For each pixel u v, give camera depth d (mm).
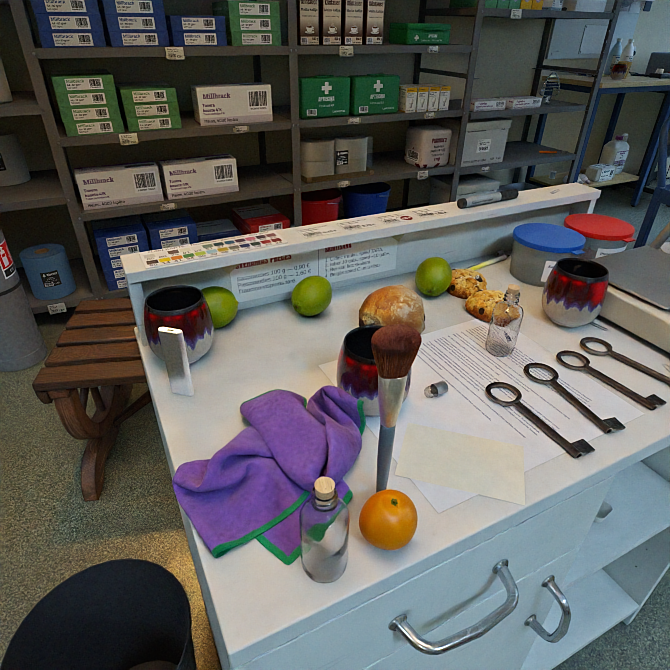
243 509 445
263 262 747
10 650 774
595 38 3351
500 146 2891
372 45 2225
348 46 2166
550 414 573
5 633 1106
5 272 1772
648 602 1186
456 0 2547
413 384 617
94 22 1746
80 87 1824
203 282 720
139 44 1840
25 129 2192
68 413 1292
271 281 771
